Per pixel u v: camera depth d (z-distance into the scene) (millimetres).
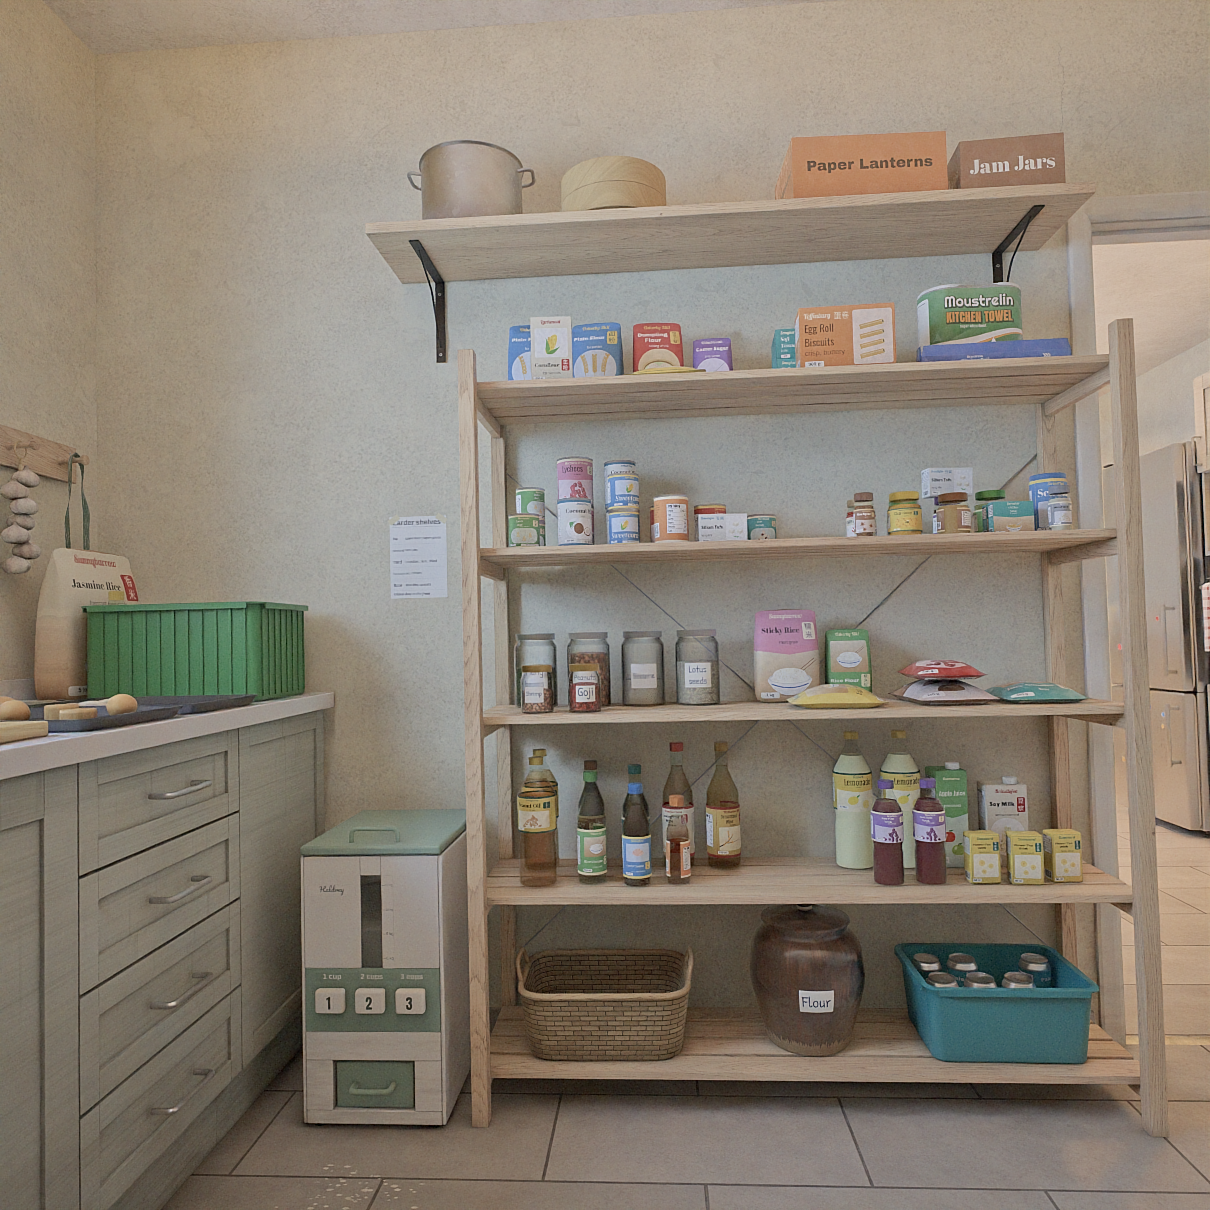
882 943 2079
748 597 2126
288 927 1950
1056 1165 1583
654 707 1948
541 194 2191
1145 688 1689
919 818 1811
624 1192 1536
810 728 2106
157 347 2248
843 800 1942
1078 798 2059
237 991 1698
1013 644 2080
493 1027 2129
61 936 1207
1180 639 3985
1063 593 2075
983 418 2100
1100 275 3886
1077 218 2083
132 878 1373
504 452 2148
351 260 2220
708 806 1982
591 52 2194
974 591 2089
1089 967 2046
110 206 2269
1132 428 1705
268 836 1863
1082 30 2112
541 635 1997
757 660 1991
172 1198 1550
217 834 1638
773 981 1816
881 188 1883
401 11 2155
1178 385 5067
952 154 2124
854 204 1855
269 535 2213
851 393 1939
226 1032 1665
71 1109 1219
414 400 2198
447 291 2200
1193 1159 1591
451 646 2172
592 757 2140
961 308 1923
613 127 2184
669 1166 1608
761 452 2134
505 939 2104
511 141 2201
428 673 2174
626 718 1790
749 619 2124
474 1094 1753
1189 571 3998
